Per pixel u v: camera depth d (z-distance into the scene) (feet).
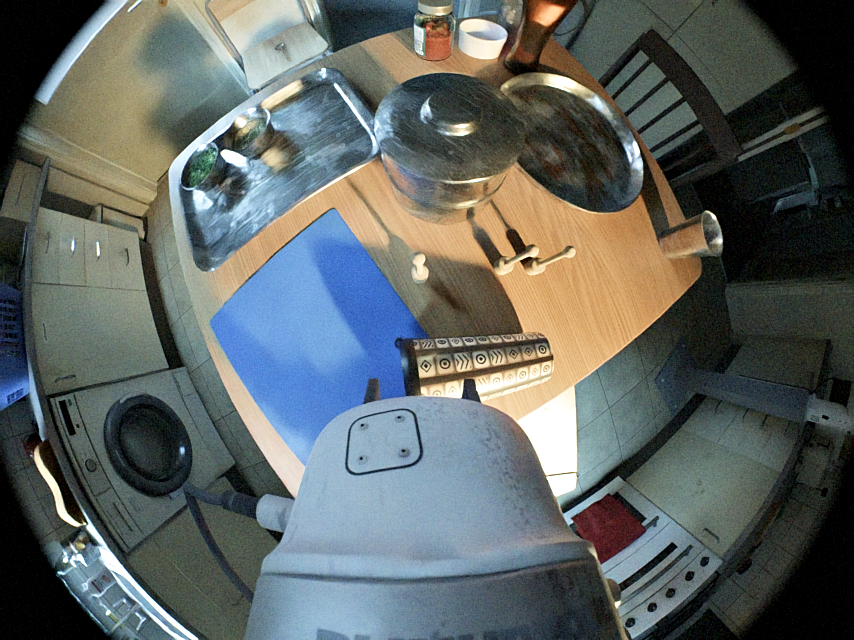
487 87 0.577
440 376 0.844
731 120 1.563
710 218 0.817
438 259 1.123
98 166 1.679
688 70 0.741
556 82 1.080
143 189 3.004
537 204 1.129
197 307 1.099
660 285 1.151
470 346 0.912
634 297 1.147
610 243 1.140
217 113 3.177
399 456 0.179
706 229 0.881
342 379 1.117
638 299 1.148
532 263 1.048
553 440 1.653
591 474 3.686
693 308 3.696
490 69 1.113
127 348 2.266
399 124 0.569
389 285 1.116
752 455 1.515
